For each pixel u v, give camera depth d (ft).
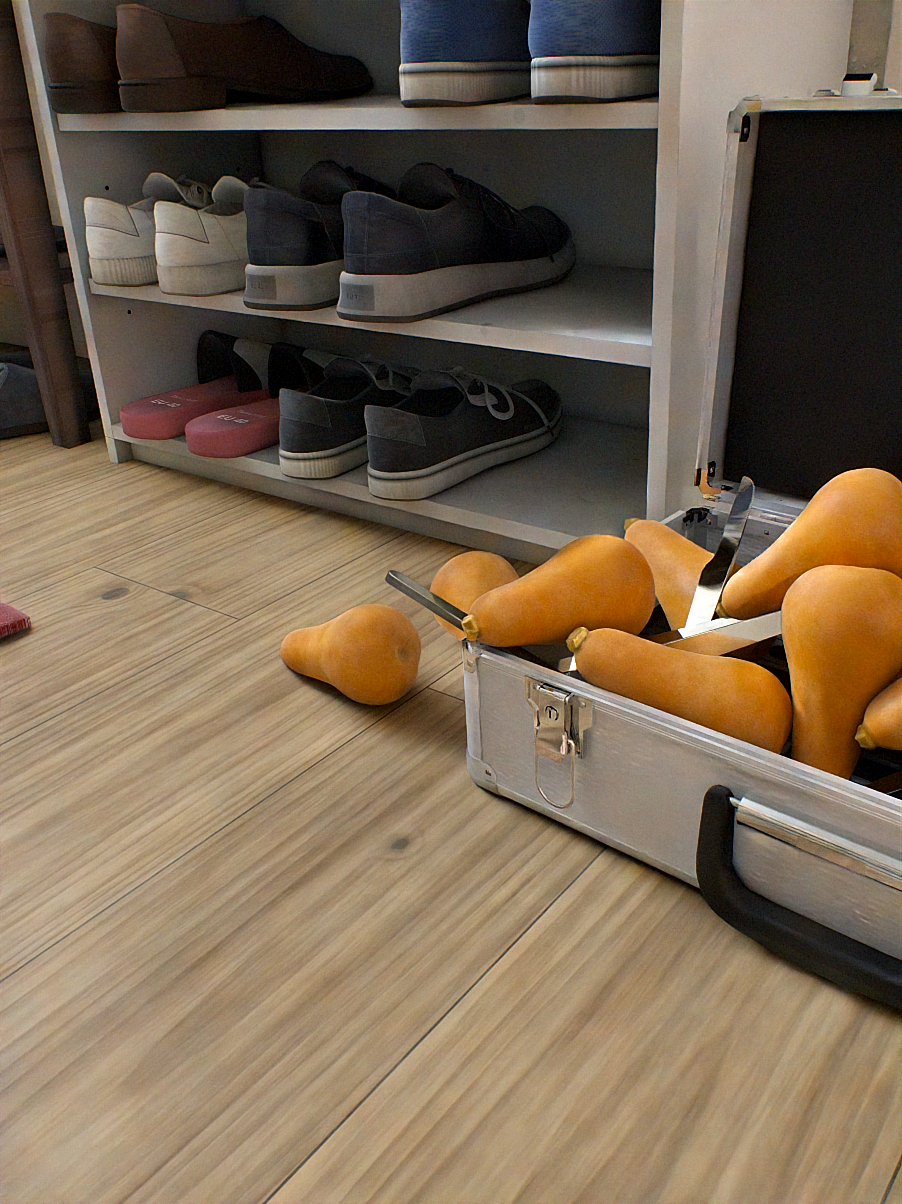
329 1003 1.691
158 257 3.330
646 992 1.682
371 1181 1.420
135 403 3.897
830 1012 1.631
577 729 1.893
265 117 3.018
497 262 3.126
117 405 4.003
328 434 3.318
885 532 1.840
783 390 2.457
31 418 4.424
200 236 3.298
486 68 2.579
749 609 2.026
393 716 2.420
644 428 3.674
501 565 2.629
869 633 1.722
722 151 2.486
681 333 2.537
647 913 1.835
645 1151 1.440
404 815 2.102
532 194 3.599
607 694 1.839
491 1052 1.594
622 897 1.872
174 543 3.362
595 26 2.306
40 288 3.999
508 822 2.069
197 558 3.251
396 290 2.862
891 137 2.160
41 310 4.023
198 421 3.666
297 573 3.122
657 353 2.540
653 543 2.288
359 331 4.296
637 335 2.661
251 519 3.510
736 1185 1.392
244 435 3.582
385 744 2.323
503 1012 1.660
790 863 1.701
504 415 3.327
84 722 2.458
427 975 1.734
